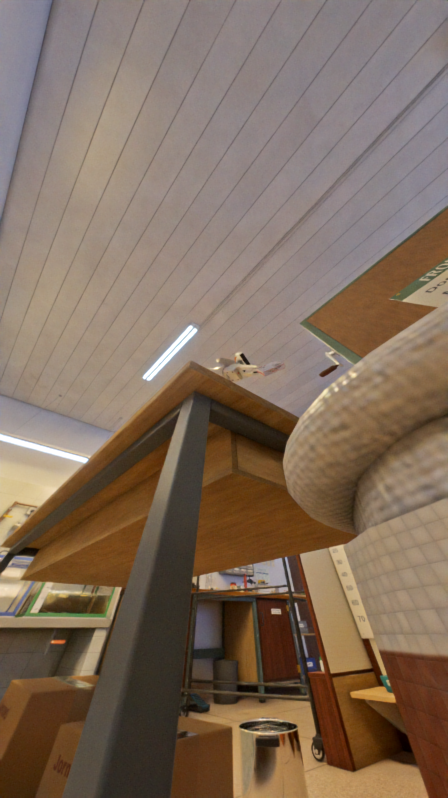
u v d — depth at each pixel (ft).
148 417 1.418
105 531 1.871
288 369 10.566
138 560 0.578
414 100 5.254
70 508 2.146
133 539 1.860
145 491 1.781
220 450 1.324
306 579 5.643
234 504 1.381
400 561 0.228
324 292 8.195
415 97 5.231
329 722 3.922
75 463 11.035
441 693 0.171
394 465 0.285
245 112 5.348
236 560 2.429
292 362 10.296
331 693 4.112
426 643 0.188
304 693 7.807
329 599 5.590
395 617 0.221
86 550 2.081
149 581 0.498
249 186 6.233
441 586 0.193
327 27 4.609
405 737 4.119
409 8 4.478
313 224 6.828
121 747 0.330
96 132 5.535
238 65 4.905
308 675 4.475
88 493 1.926
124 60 4.847
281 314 8.742
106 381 10.945
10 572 7.276
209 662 8.428
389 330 1.964
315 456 0.346
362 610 5.537
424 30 4.643
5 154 5.574
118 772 0.314
